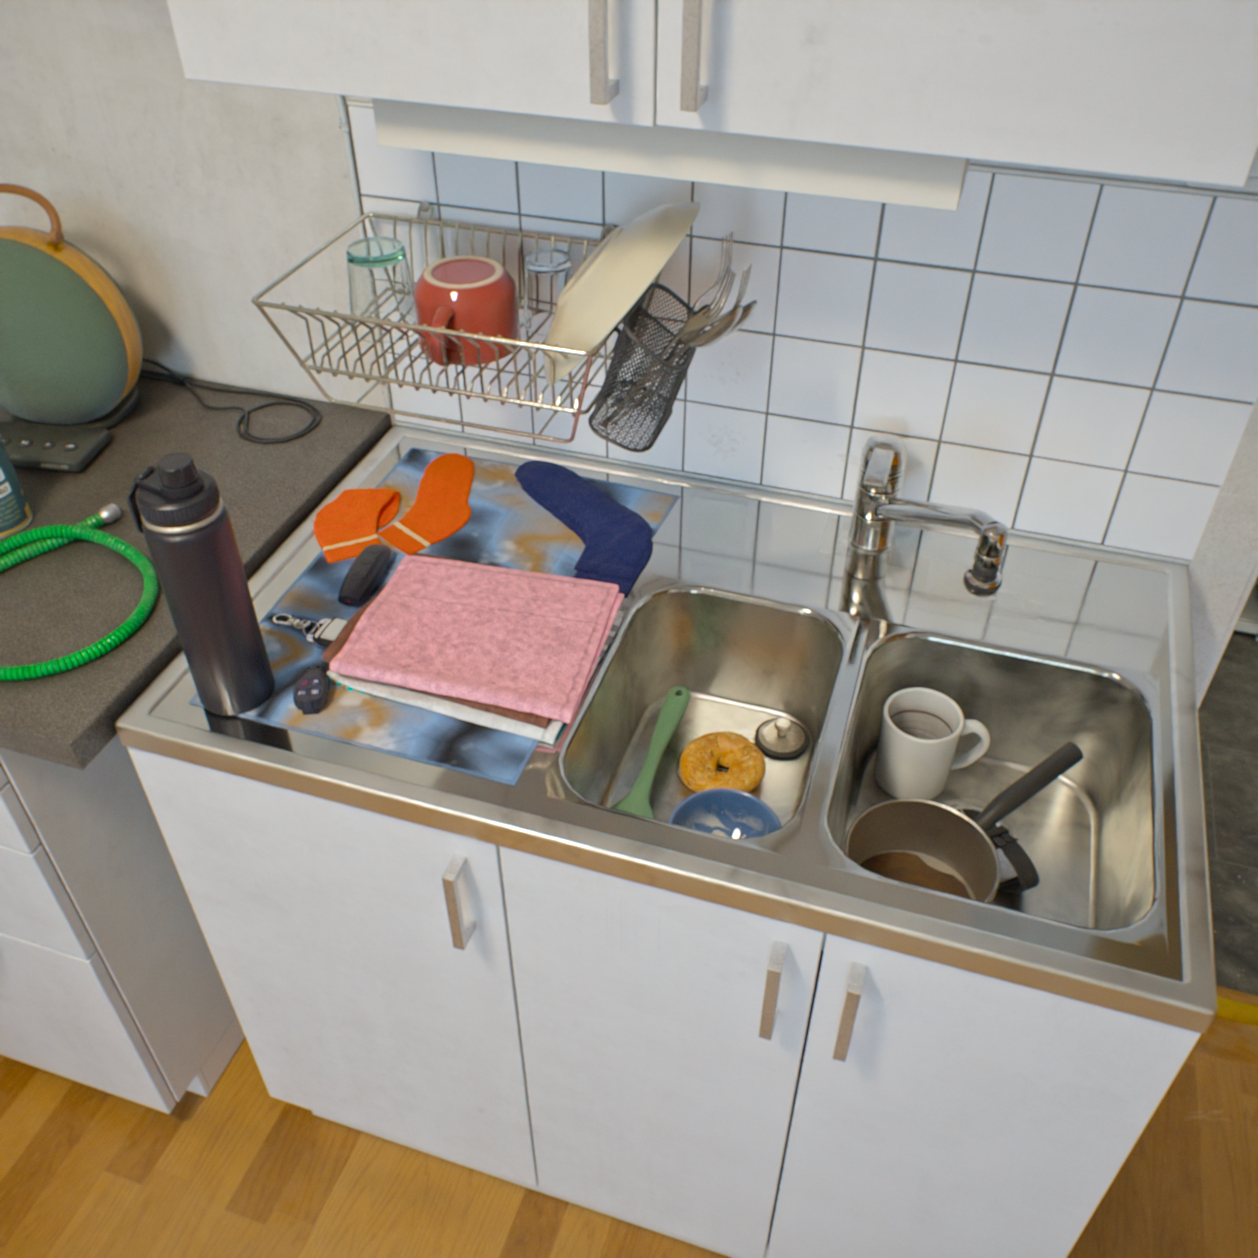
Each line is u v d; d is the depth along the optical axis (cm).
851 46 76.4
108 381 142.4
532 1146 142.5
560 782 106.0
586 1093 128.7
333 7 85.8
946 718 123.3
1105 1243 160.2
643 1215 144.3
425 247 133.0
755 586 128.0
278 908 124.6
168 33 130.0
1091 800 123.3
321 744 109.6
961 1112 107.4
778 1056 111.4
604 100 80.8
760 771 123.6
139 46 132.1
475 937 115.4
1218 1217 162.8
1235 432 119.2
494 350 122.1
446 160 128.1
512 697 109.7
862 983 96.6
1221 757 230.1
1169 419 120.5
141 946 151.7
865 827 113.9
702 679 134.9
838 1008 103.3
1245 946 196.7
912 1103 109.1
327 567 130.6
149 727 110.8
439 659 114.9
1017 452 128.3
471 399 147.4
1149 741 110.9
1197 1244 160.1
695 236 124.6
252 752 108.3
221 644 106.6
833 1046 107.3
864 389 129.3
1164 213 108.5
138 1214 163.3
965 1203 117.6
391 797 104.3
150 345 160.0
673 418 139.6
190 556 99.8
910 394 128.0
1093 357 119.0
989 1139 108.8
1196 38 70.2
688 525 136.8
